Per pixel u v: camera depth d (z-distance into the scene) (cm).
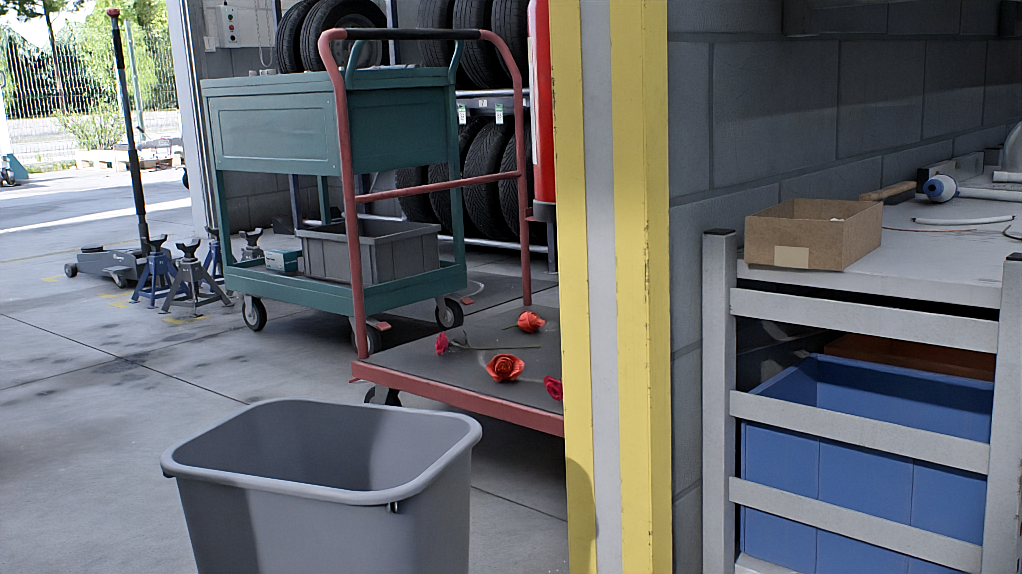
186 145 545.5
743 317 146.6
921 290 117.1
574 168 128.2
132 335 334.9
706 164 132.4
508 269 418.6
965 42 213.7
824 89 159.2
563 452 211.6
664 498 133.4
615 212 124.9
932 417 150.0
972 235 142.9
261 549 100.7
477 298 363.6
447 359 219.9
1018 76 251.0
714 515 141.4
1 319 369.9
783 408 131.4
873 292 121.4
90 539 181.0
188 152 545.5
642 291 124.5
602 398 133.5
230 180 556.8
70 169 1163.8
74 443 232.1
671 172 125.6
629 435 131.0
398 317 341.9
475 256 453.5
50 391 274.8
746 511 145.4
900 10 181.0
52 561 173.0
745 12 135.8
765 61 142.1
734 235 132.6
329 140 273.7
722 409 136.6
